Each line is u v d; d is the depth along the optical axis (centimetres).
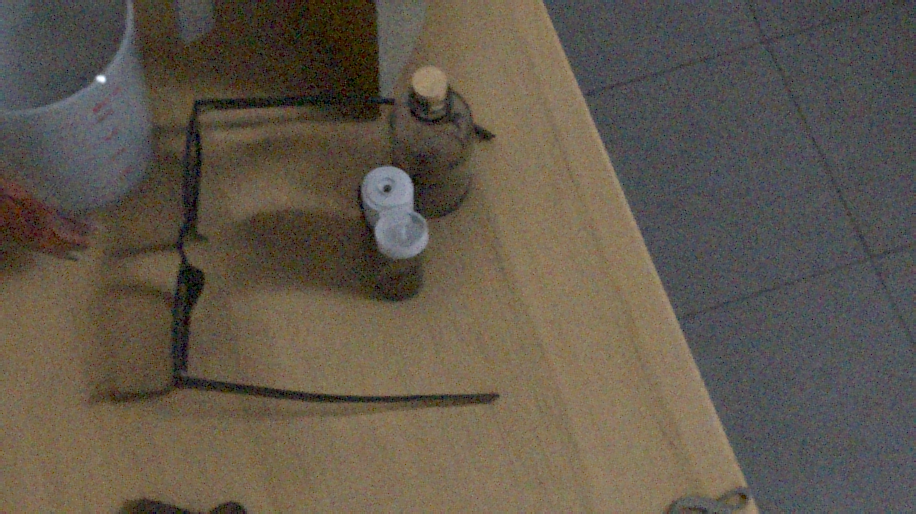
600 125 180.6
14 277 74.2
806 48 185.0
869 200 176.7
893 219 175.8
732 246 174.3
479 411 71.5
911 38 185.7
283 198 76.0
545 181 76.5
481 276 74.4
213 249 74.9
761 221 175.6
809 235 174.9
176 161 76.9
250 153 77.1
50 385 72.0
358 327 73.2
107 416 71.4
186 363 72.1
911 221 175.7
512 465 70.5
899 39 185.6
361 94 78.5
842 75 183.5
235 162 76.8
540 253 74.9
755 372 168.1
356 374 72.3
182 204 75.9
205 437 71.0
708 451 70.8
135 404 71.6
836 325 170.4
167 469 70.4
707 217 175.8
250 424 71.2
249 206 75.8
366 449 70.8
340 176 76.5
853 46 185.2
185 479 70.2
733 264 173.4
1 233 67.4
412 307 73.7
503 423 71.3
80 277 74.2
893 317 170.8
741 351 169.1
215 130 77.6
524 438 71.0
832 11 187.2
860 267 173.3
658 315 73.6
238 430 71.1
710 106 181.7
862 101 182.1
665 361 72.6
